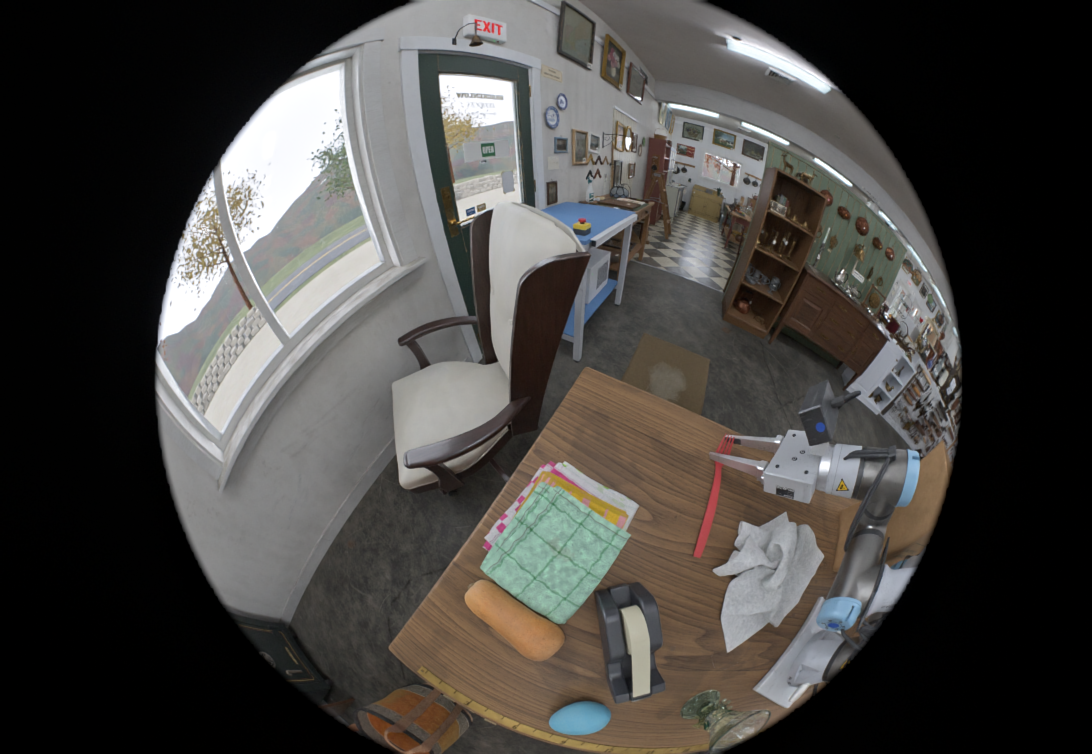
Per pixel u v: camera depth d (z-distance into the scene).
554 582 0.223
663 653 0.159
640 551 0.262
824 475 0.148
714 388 1.544
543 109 0.993
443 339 1.363
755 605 0.160
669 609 0.203
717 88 1.307
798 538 0.194
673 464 0.338
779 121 1.143
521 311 0.466
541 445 0.367
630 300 2.212
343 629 0.475
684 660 0.143
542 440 0.372
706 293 2.374
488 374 1.012
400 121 0.459
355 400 0.931
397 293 0.957
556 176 1.537
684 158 4.475
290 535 0.558
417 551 0.927
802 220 1.111
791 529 0.199
